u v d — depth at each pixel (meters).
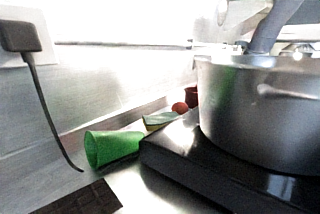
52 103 0.288
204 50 0.757
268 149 0.196
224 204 0.218
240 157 0.230
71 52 0.287
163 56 0.512
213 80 0.208
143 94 0.490
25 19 0.195
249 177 0.202
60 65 0.279
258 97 0.168
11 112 0.244
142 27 0.403
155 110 0.552
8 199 0.236
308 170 0.196
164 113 0.489
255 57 0.373
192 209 0.228
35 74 0.207
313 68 0.330
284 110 0.160
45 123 0.289
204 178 0.221
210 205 0.235
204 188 0.229
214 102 0.223
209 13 0.678
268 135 0.185
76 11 0.273
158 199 0.242
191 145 0.263
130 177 0.280
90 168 0.298
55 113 0.298
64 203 0.229
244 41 0.574
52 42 0.225
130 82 0.430
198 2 0.580
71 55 0.288
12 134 0.254
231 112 0.203
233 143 0.226
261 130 0.187
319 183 0.196
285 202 0.173
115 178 0.277
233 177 0.201
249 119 0.189
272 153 0.196
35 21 0.203
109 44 0.324
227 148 0.240
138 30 0.396
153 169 0.300
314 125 0.157
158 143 0.266
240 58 0.372
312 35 1.075
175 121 0.345
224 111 0.212
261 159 0.210
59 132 0.319
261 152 0.204
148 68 0.471
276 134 0.179
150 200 0.240
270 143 0.190
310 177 0.205
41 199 0.237
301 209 0.166
